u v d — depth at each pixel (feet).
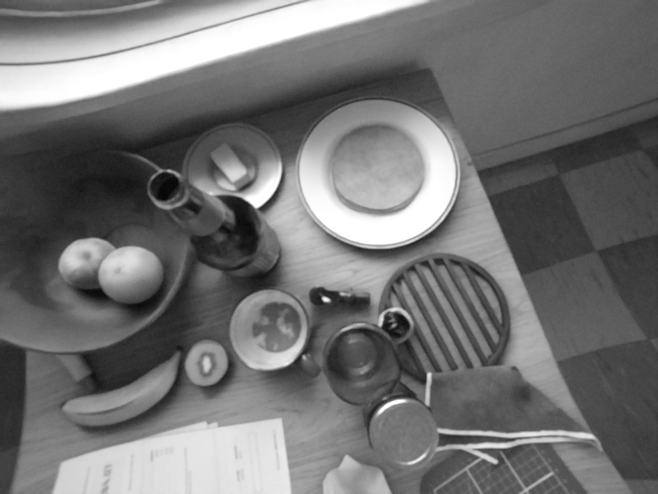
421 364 1.594
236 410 1.605
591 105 3.551
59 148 1.786
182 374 1.642
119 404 1.509
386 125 1.835
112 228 1.756
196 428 1.589
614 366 3.916
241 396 1.617
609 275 4.117
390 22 1.422
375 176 1.775
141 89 1.358
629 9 2.253
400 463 1.190
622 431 3.798
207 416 1.602
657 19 2.497
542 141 4.021
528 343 1.639
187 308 1.703
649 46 2.802
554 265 4.154
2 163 1.809
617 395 3.860
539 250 4.194
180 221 0.973
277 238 1.614
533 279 4.126
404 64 1.995
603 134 4.480
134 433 1.593
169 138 1.988
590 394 3.861
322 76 1.882
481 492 1.511
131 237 1.758
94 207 1.717
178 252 1.673
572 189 4.340
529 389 1.584
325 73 1.866
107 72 1.341
